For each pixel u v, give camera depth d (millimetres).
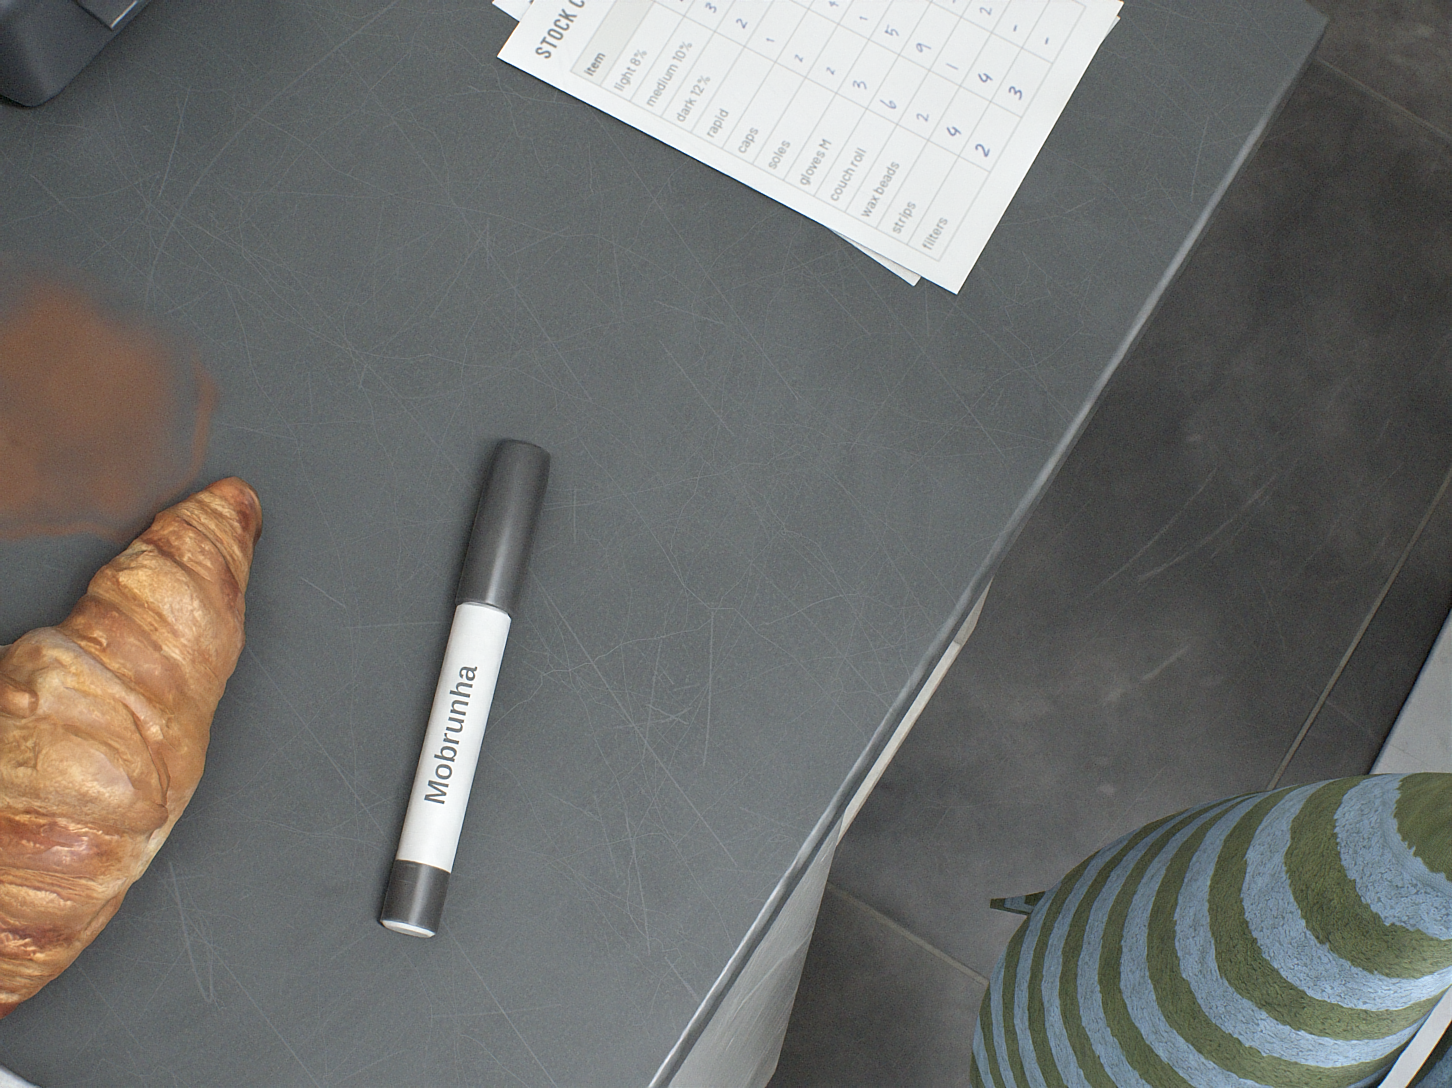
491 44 864
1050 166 855
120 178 853
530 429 834
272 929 797
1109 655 1745
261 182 853
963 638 1612
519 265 846
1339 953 700
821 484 830
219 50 864
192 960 794
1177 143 857
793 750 810
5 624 818
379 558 824
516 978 794
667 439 833
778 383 837
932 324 842
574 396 836
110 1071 786
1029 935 1076
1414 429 1783
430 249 847
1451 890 637
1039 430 834
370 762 809
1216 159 856
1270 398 1787
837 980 1695
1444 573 1759
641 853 803
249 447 832
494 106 859
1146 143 857
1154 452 1778
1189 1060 830
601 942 796
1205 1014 799
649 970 795
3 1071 768
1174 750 1731
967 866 1713
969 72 861
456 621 807
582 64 861
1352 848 697
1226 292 1805
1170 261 848
